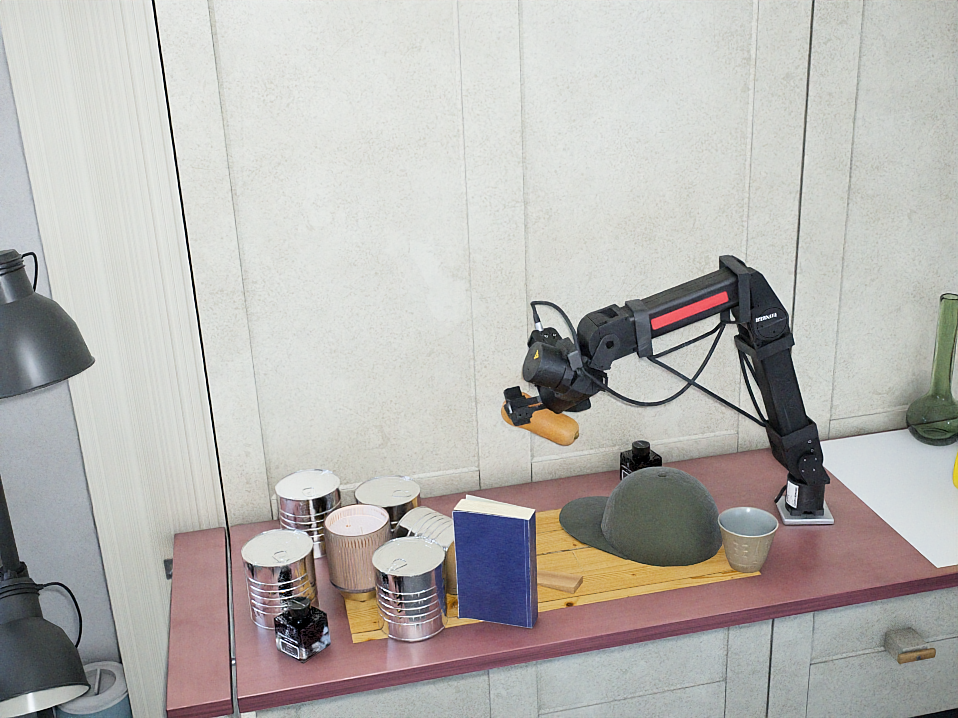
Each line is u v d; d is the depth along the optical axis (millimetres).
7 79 1995
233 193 1740
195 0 1626
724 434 2094
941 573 1711
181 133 1687
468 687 2173
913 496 1925
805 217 1967
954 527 1828
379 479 1835
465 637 1612
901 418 2166
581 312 1945
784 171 1927
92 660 2439
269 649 1604
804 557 1767
